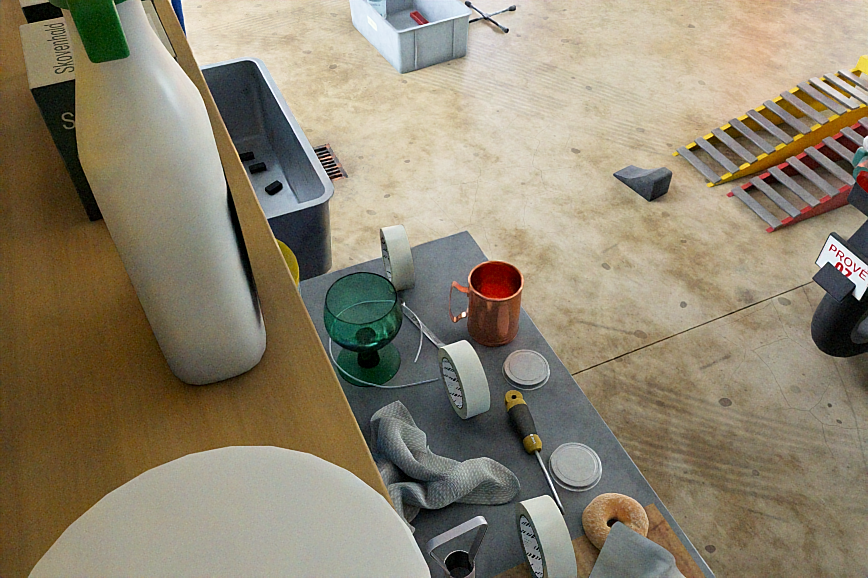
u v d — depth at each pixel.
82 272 0.456
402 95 3.337
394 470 1.021
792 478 2.016
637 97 3.313
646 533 0.968
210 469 0.120
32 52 0.442
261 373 0.402
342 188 2.885
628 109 3.248
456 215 2.771
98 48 0.255
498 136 3.116
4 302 0.439
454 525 0.998
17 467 0.363
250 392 0.393
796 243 2.655
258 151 1.938
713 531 1.914
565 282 2.529
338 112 3.247
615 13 3.860
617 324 2.398
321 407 0.386
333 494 0.117
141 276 0.331
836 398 2.195
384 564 0.109
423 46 3.410
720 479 2.016
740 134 3.097
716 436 2.108
